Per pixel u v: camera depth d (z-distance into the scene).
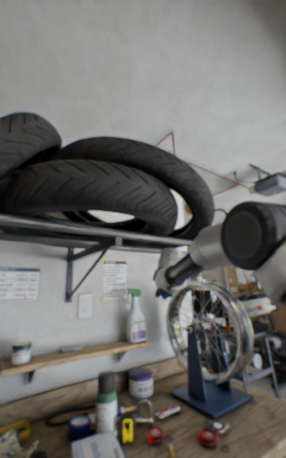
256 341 3.792
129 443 0.690
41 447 0.700
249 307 3.867
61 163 0.521
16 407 0.812
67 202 0.510
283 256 0.266
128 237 0.739
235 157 2.418
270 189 2.504
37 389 0.878
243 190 3.261
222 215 4.385
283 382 3.090
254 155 2.389
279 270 0.265
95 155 0.617
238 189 3.223
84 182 0.503
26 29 1.195
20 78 1.457
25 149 0.527
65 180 0.500
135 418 0.786
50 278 1.011
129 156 0.596
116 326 1.129
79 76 1.451
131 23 1.175
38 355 0.884
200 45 1.289
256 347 4.895
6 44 1.264
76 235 1.078
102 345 1.016
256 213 0.300
